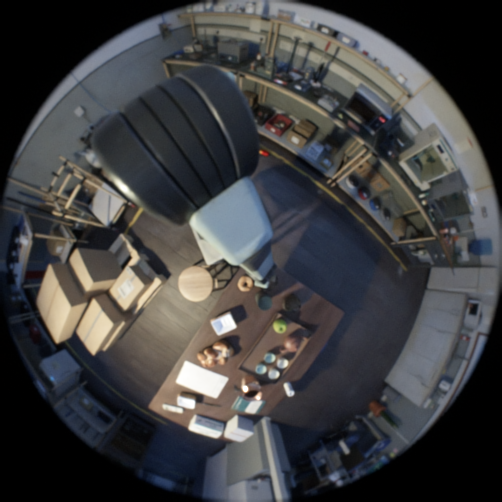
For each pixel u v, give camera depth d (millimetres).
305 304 733
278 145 1622
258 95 1476
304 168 1629
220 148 64
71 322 631
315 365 1437
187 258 1398
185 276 958
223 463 857
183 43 745
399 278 1683
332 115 852
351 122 859
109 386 1099
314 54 662
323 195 1622
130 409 1093
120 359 1190
